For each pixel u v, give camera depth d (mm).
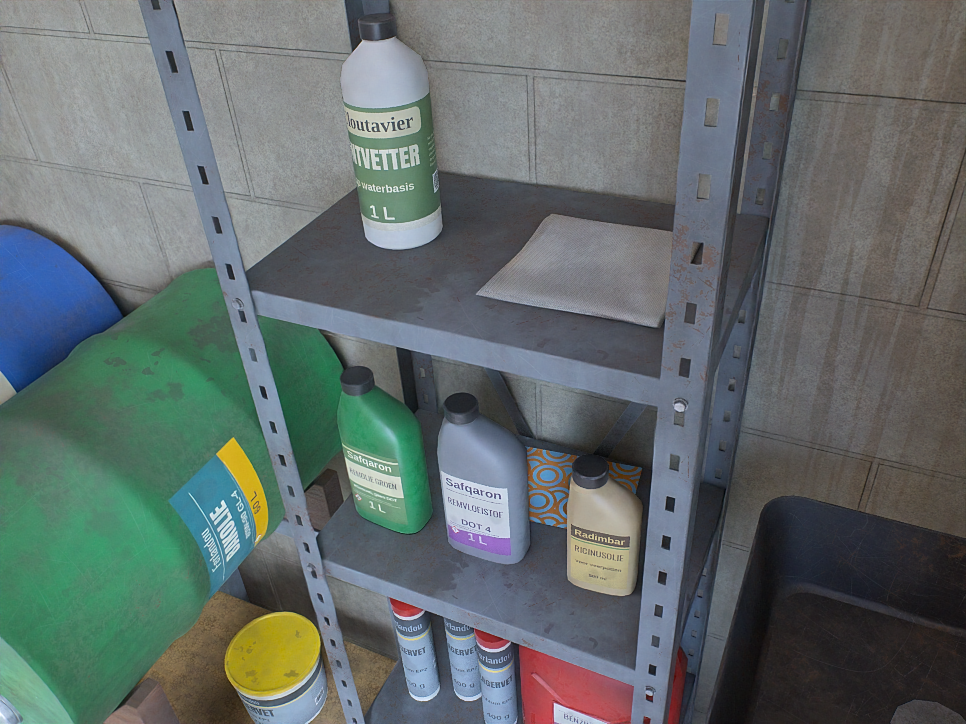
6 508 897
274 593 1882
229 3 1026
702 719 1450
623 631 938
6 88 1296
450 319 748
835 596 927
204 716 1570
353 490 1075
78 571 906
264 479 1132
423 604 1006
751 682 842
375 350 1272
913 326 884
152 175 1265
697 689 1407
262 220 1217
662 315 725
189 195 1254
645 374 666
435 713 1334
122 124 1230
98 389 1037
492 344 716
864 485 1026
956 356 883
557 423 1193
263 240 1241
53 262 1385
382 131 781
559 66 890
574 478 896
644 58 846
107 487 955
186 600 1032
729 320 723
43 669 858
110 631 928
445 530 1076
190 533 1023
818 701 829
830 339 934
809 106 804
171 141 1206
